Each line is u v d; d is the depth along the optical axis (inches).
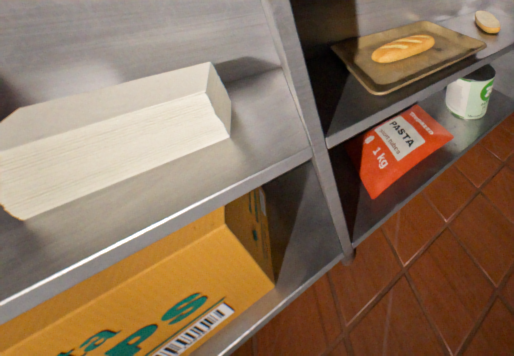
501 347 16.29
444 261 20.78
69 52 10.91
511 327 17.14
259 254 13.79
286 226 18.03
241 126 11.78
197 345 12.43
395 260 20.88
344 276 19.90
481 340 16.59
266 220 18.03
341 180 21.57
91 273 6.96
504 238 22.38
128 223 7.63
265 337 16.81
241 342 13.02
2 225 7.62
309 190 20.71
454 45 21.18
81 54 11.17
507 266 20.41
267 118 12.32
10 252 6.93
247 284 13.03
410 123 25.27
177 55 13.50
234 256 11.63
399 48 18.25
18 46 9.96
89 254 6.86
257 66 16.62
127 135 8.59
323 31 18.84
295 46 8.15
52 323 7.83
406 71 16.79
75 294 8.48
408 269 20.29
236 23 14.75
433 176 21.91
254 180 9.34
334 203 13.33
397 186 20.97
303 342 16.58
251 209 14.92
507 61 31.96
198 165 9.67
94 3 10.81
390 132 23.96
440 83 15.81
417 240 22.31
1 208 8.13
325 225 18.07
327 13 18.45
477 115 28.72
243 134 11.27
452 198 26.02
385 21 22.66
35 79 10.59
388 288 19.22
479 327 17.16
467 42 20.87
